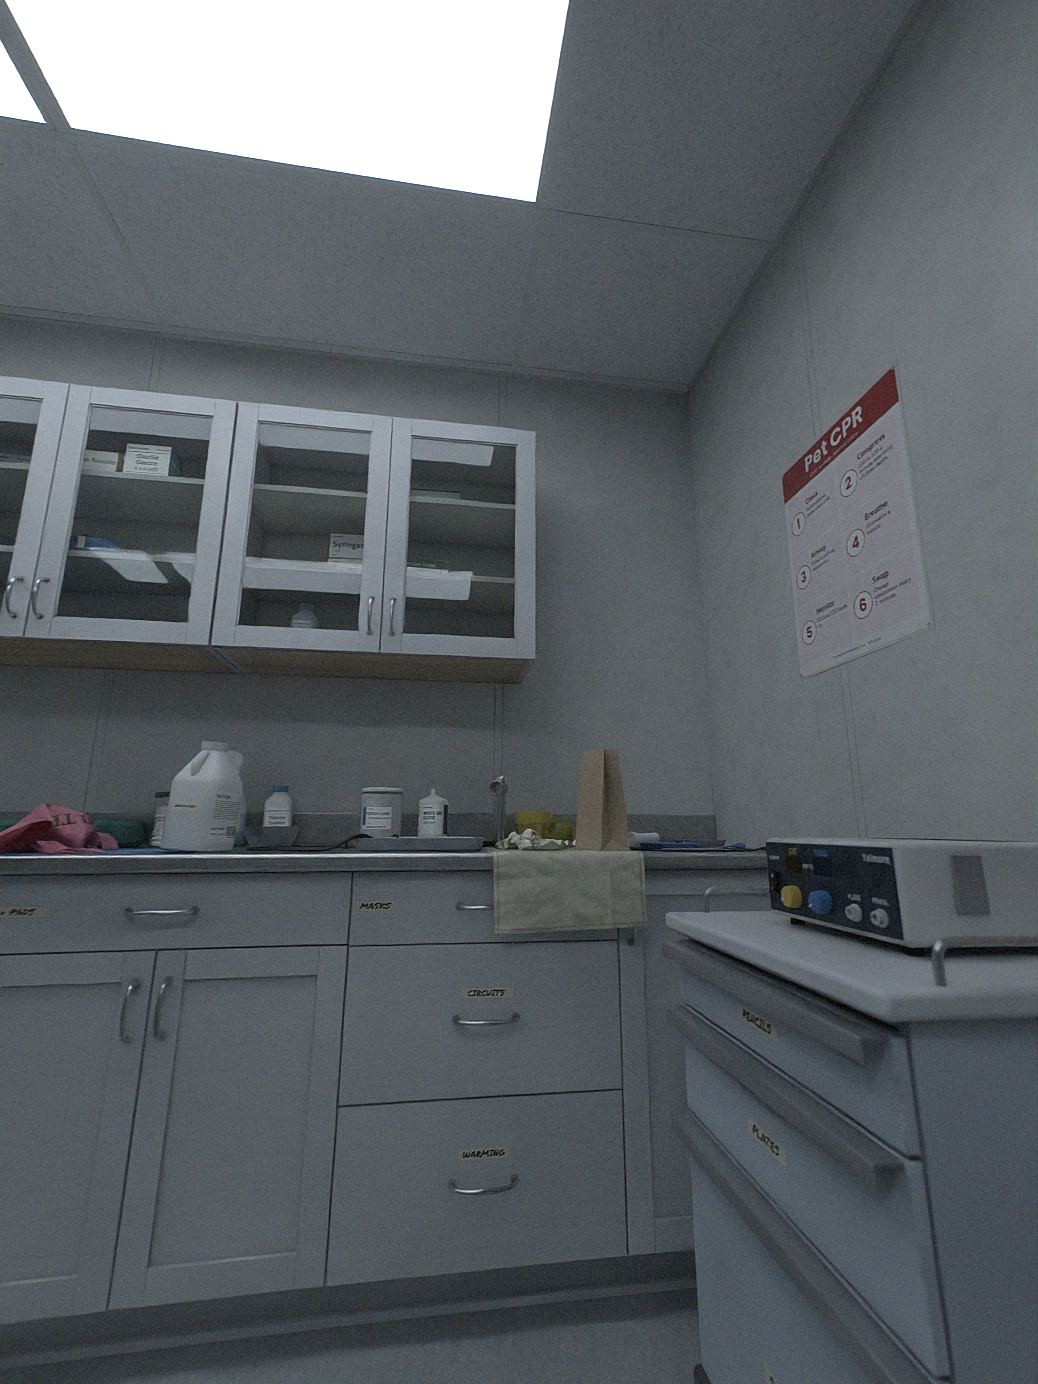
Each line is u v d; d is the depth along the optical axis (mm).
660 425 2461
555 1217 1290
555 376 2406
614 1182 1320
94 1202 1185
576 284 2004
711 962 937
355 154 1624
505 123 1551
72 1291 1154
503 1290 1330
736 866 1472
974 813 1127
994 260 1134
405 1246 1242
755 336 1988
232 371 2241
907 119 1367
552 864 1404
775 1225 760
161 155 1633
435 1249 1248
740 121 1550
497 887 1374
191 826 1368
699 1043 949
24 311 2127
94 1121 1218
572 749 2124
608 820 1506
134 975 1273
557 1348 1214
